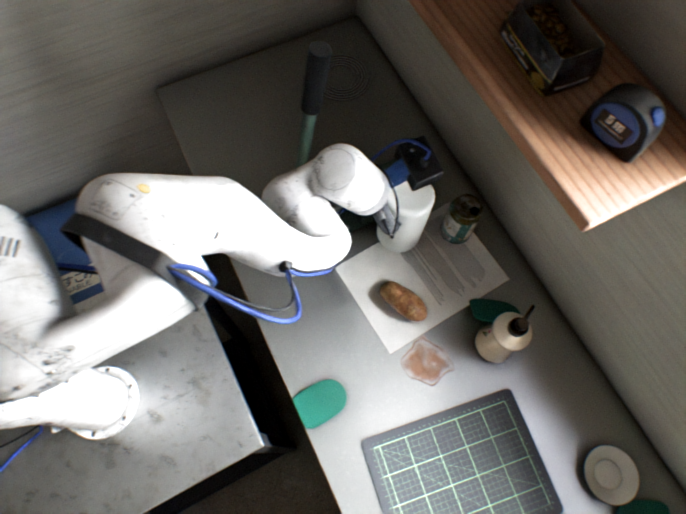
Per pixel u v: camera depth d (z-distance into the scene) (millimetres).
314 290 1012
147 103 1260
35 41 991
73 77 1099
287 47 1261
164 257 400
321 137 1156
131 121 1287
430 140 1156
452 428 909
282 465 1615
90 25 1015
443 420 914
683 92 569
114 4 1001
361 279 1021
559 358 963
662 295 731
